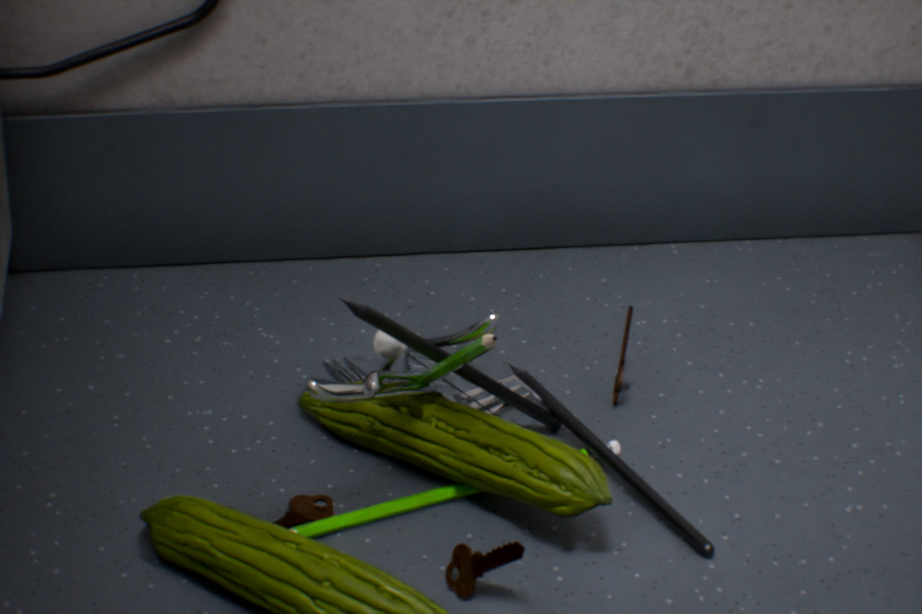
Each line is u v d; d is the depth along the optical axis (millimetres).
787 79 1132
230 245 1121
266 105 1085
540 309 1089
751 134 1138
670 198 1151
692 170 1144
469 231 1141
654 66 1114
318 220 1122
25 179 1081
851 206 1173
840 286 1125
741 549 890
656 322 1080
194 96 1079
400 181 1118
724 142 1138
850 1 1113
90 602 839
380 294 1099
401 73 1092
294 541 823
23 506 902
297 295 1095
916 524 911
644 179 1142
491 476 887
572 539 893
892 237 1185
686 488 933
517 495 880
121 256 1114
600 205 1146
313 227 1124
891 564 882
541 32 1093
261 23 1064
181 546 844
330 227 1126
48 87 1063
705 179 1149
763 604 853
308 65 1081
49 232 1099
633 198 1147
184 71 1071
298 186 1109
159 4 1049
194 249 1119
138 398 992
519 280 1120
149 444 954
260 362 1028
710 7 1101
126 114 1071
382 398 884
